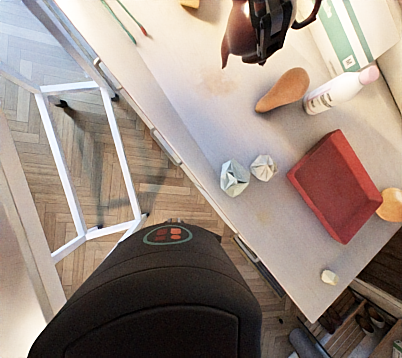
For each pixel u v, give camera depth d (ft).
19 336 0.863
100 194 3.608
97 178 3.577
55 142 2.797
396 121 1.422
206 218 4.167
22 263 0.848
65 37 1.857
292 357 4.919
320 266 1.334
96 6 0.895
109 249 3.713
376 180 1.412
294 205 1.246
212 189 1.098
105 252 3.698
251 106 1.124
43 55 3.244
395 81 1.324
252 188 1.162
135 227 2.721
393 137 1.426
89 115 3.475
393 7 1.104
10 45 3.125
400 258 2.672
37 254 0.934
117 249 0.215
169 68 0.995
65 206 3.476
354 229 1.293
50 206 3.417
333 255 1.357
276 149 1.185
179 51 1.002
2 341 0.848
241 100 1.106
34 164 3.315
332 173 1.298
